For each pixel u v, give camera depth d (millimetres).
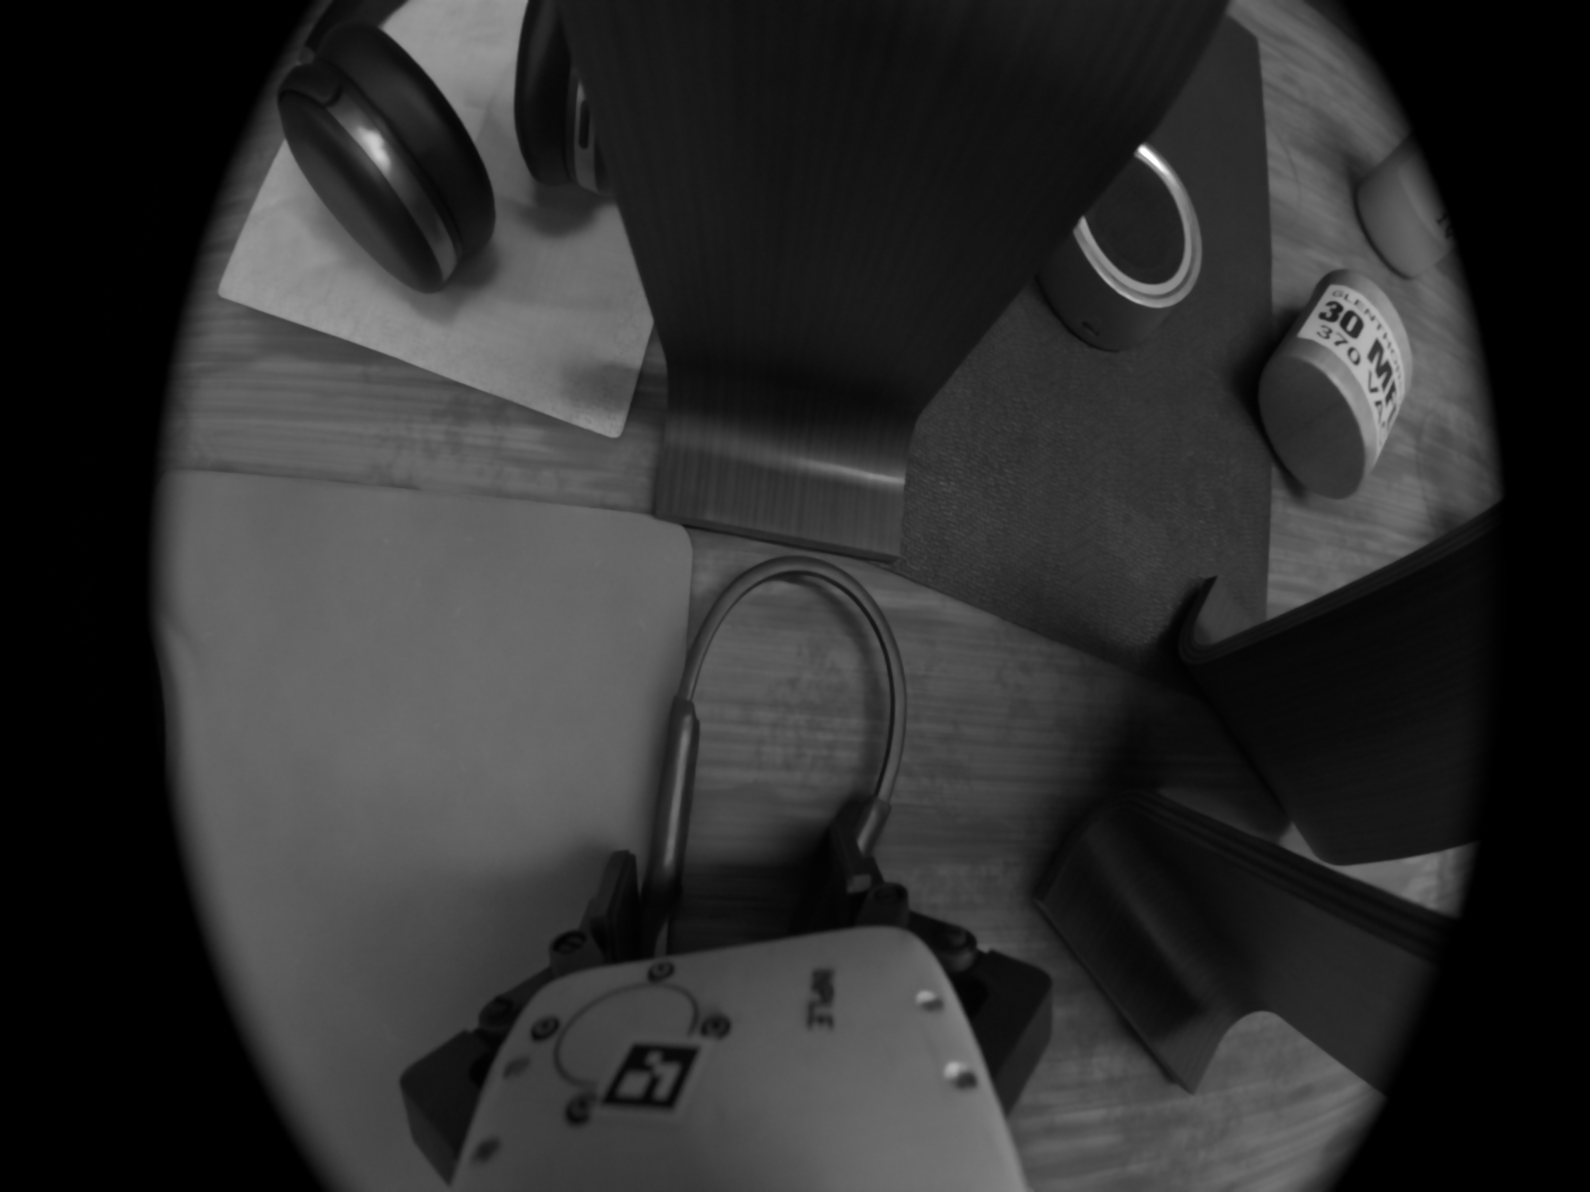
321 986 197
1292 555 305
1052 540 278
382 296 246
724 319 190
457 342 249
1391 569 173
